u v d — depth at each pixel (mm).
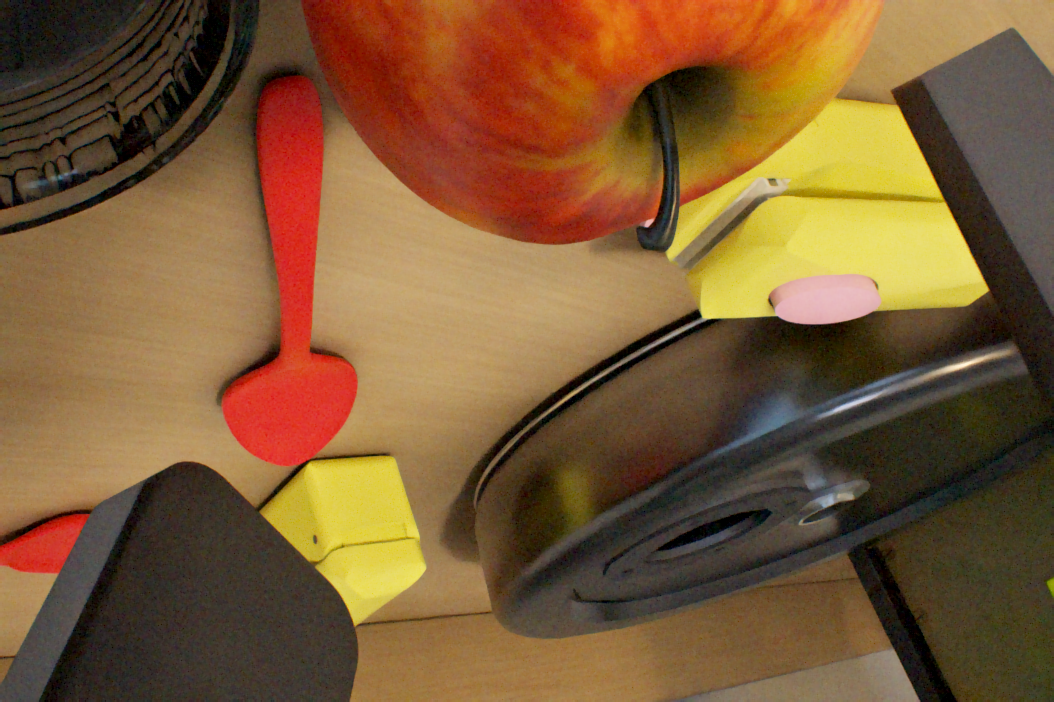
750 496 389
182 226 233
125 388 285
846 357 338
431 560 529
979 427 435
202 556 80
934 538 632
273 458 324
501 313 320
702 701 844
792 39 132
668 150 143
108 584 71
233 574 82
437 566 542
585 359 372
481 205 140
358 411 347
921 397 338
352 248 263
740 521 441
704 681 816
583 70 125
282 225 231
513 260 294
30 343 252
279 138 209
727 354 348
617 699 726
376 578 355
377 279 279
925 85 60
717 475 343
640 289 337
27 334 249
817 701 982
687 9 123
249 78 201
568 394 381
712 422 343
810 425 334
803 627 981
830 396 334
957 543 623
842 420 335
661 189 151
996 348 339
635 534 370
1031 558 598
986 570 612
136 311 255
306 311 259
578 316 340
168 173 216
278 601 85
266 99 201
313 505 357
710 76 139
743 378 344
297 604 86
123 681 69
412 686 596
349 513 360
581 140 132
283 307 255
